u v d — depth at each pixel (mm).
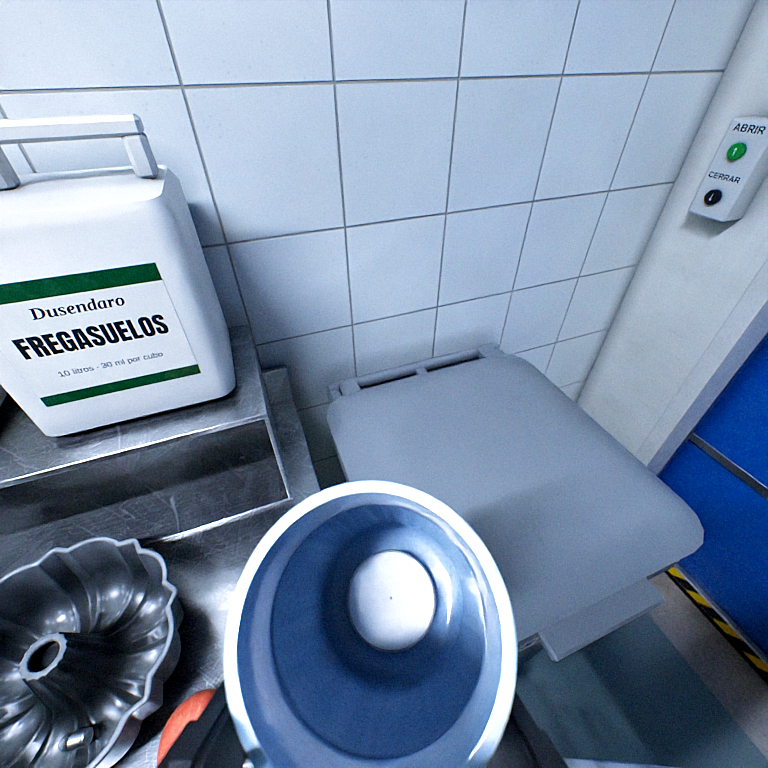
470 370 796
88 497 651
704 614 1255
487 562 115
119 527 609
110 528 608
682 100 756
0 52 413
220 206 577
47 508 636
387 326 832
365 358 865
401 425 675
